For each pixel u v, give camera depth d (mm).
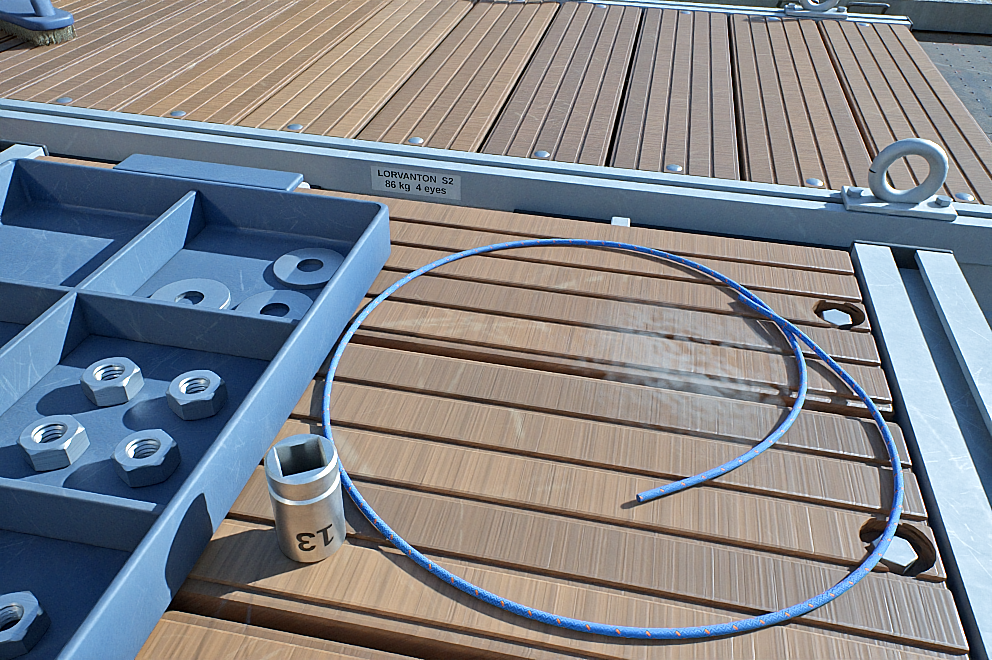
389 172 883
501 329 380
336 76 1100
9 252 416
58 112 963
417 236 450
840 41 1295
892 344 378
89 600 251
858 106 1060
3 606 240
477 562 273
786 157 918
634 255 440
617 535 282
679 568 271
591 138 950
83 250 420
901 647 252
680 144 942
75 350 352
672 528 285
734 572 270
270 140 933
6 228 436
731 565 273
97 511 256
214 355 351
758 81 1136
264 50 1181
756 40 1291
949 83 3032
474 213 475
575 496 296
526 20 1355
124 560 263
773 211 822
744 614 260
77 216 449
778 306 403
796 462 314
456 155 897
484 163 890
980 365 367
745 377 356
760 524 288
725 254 443
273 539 276
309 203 423
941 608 262
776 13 1423
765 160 910
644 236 458
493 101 1041
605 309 396
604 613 256
